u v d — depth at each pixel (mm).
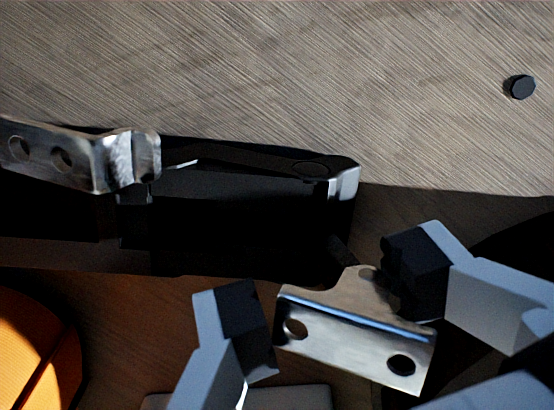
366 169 155
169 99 146
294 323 188
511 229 163
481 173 155
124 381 207
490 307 99
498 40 135
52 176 113
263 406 194
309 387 200
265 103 146
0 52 141
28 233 143
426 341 94
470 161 153
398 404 170
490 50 137
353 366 103
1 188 133
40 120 151
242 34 137
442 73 140
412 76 141
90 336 195
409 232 112
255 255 146
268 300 183
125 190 134
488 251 164
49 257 144
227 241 146
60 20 136
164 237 151
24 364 158
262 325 96
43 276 181
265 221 154
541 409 66
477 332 106
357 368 103
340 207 145
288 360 197
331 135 150
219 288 107
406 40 136
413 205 161
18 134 111
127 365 202
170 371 203
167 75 143
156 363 201
